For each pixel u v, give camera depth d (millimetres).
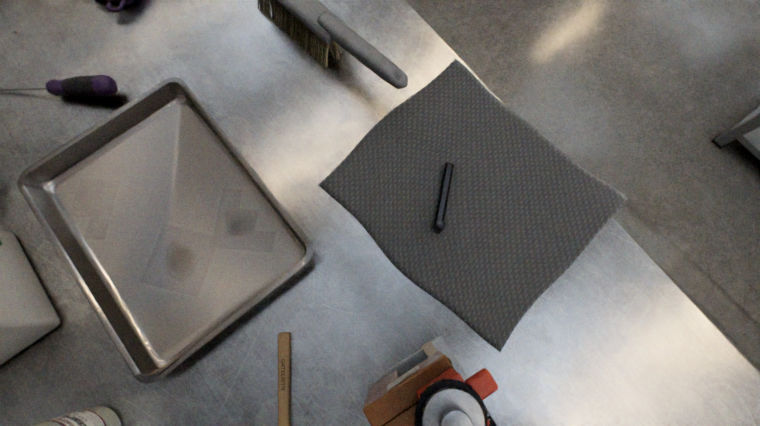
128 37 546
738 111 1502
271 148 502
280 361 426
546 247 468
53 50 540
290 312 449
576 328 445
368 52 455
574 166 495
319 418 420
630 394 427
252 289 454
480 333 442
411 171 494
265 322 446
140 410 422
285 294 454
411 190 487
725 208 1400
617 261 465
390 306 451
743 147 1462
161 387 428
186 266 461
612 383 430
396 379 353
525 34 1591
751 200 1408
